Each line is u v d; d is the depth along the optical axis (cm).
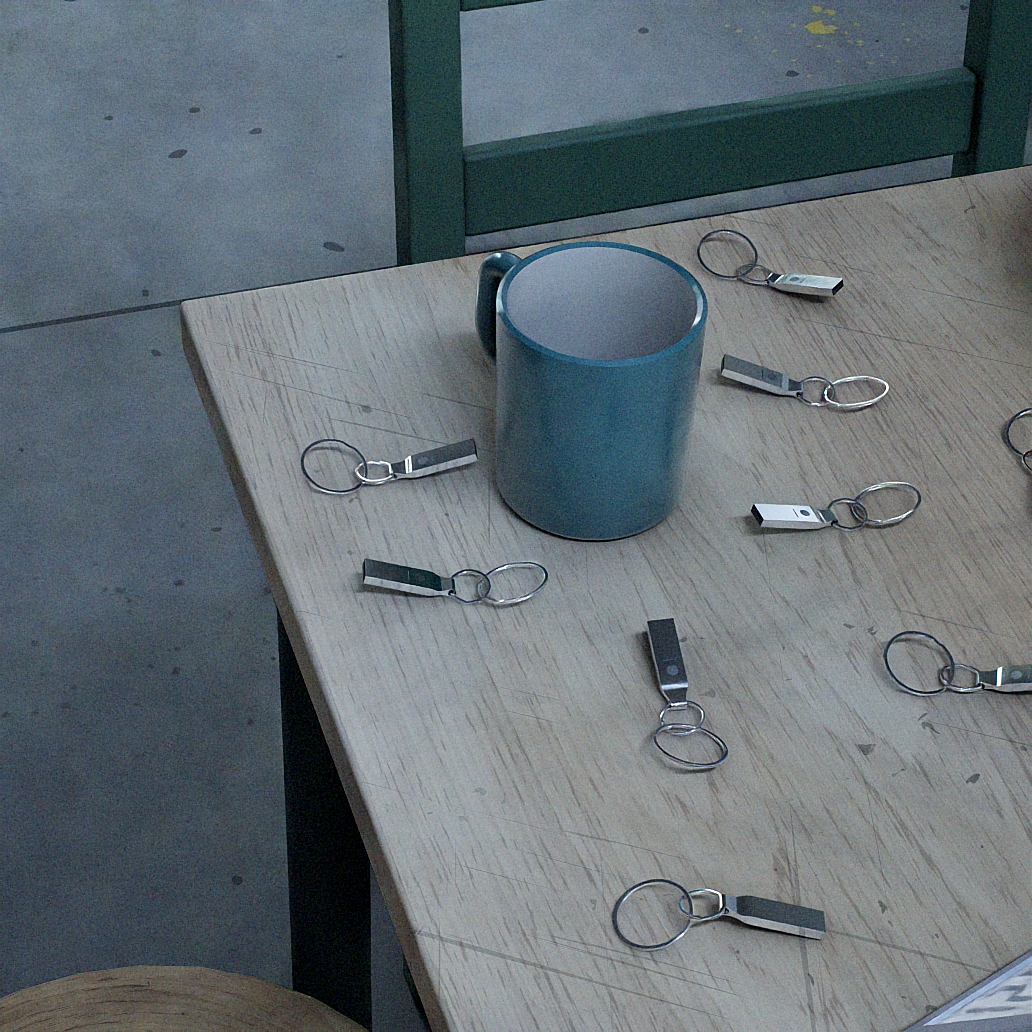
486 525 101.3
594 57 272.1
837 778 91.4
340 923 132.1
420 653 95.6
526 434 98.0
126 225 245.4
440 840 88.5
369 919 134.3
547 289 100.8
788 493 103.4
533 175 136.3
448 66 130.4
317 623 96.6
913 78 142.0
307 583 98.3
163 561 208.9
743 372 107.5
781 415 107.2
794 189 254.0
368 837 90.4
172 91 264.2
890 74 271.4
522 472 99.5
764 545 100.9
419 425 106.0
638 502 99.5
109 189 250.0
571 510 99.3
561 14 278.8
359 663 95.1
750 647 96.4
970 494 103.7
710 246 116.6
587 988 83.8
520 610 97.6
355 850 129.1
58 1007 118.5
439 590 97.6
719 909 85.2
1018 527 102.2
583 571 99.4
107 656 200.2
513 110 263.5
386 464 103.7
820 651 96.4
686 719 93.4
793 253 116.4
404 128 131.8
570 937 85.4
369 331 110.8
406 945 87.1
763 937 85.7
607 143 136.7
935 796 90.9
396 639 96.1
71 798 188.7
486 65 270.2
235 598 205.8
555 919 86.0
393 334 110.7
